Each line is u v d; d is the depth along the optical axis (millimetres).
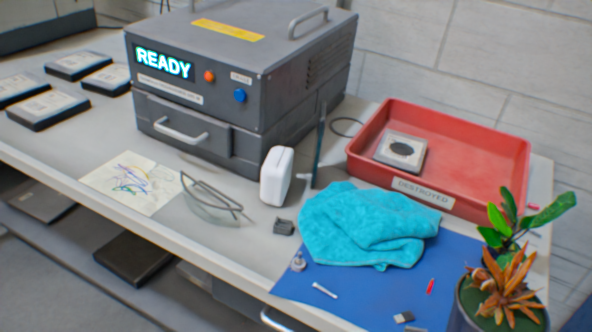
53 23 1244
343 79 1057
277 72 713
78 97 973
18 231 1568
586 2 882
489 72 1050
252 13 907
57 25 1257
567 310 1294
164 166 839
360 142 916
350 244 692
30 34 1194
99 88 1033
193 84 762
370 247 679
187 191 717
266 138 772
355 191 747
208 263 675
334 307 612
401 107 1048
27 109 911
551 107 1022
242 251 683
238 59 701
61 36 1282
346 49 993
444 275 682
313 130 1005
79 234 1586
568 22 916
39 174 810
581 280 1219
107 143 884
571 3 896
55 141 872
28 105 925
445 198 784
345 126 1034
